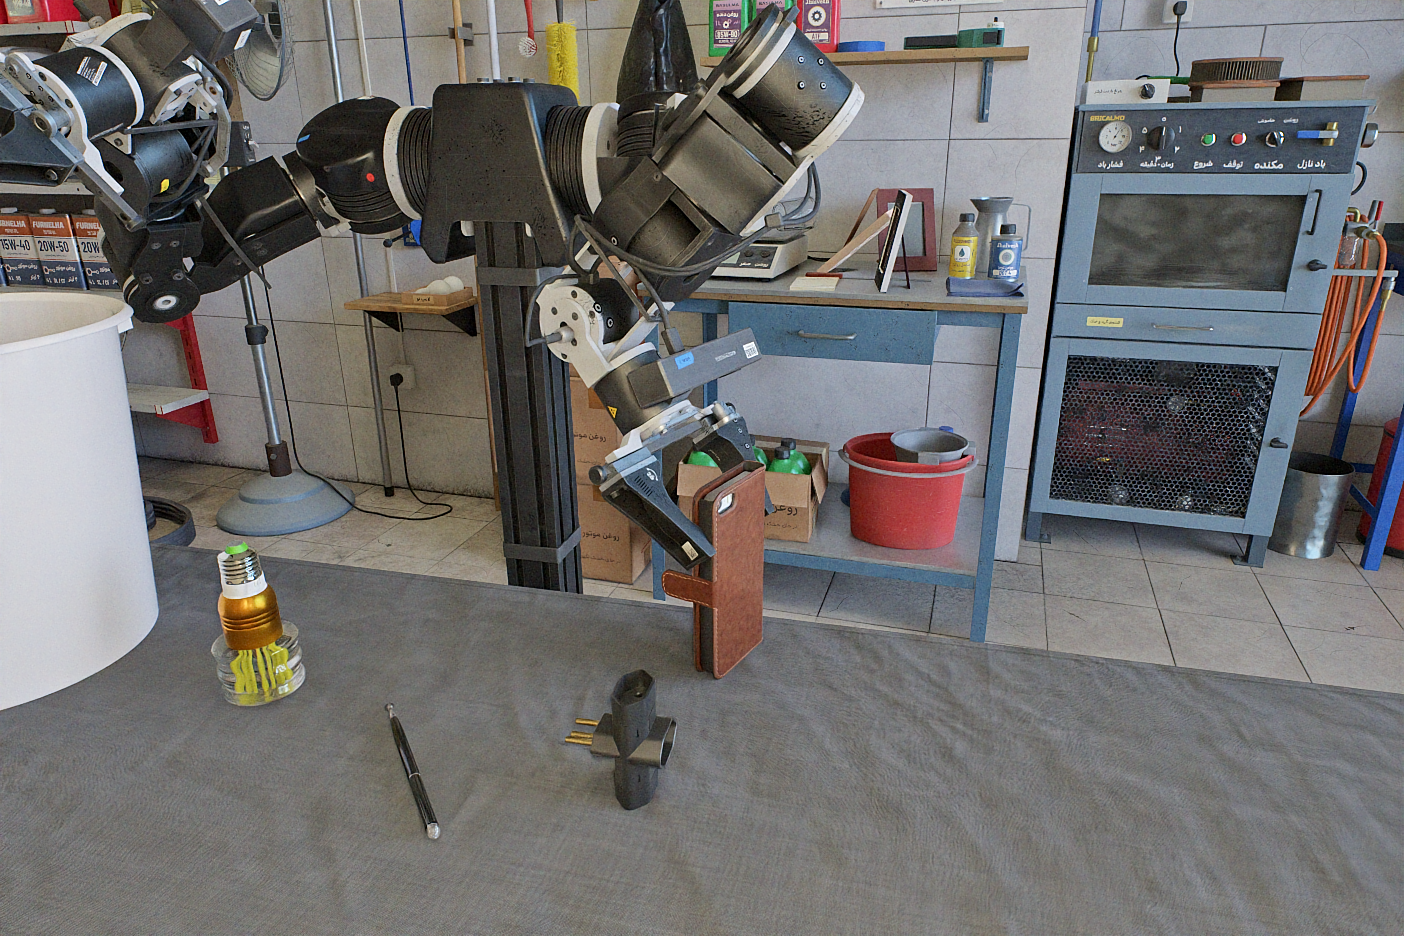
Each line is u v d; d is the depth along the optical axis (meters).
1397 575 2.556
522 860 0.522
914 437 2.353
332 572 0.862
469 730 0.634
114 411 0.694
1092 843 0.530
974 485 2.612
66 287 3.196
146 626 0.754
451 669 0.706
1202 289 2.400
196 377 3.334
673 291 0.650
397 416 3.151
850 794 0.570
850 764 0.597
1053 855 0.521
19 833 0.547
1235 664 2.148
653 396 0.601
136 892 0.503
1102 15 2.723
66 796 0.576
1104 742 0.615
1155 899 0.491
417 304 2.761
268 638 0.662
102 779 0.591
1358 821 0.544
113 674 0.705
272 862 0.522
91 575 0.685
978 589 2.174
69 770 0.600
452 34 2.570
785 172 0.610
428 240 0.832
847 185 2.439
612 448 2.390
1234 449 2.516
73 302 0.766
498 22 2.576
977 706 0.654
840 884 0.503
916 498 2.224
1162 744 0.613
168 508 2.984
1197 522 2.604
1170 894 0.494
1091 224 2.427
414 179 0.823
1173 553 2.699
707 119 0.583
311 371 3.199
